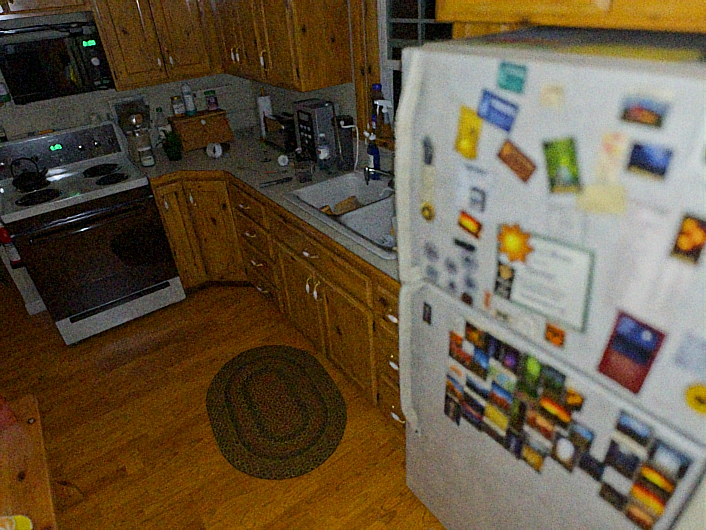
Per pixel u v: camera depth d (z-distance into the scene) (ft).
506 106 2.693
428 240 3.770
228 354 8.780
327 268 6.561
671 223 2.174
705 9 2.098
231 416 7.453
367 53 7.306
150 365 8.647
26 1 7.368
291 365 8.381
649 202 2.224
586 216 2.531
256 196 7.837
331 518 5.936
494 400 3.797
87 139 9.425
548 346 3.093
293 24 6.906
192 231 9.707
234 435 7.125
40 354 9.111
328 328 7.390
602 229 2.481
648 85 2.042
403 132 3.243
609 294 2.585
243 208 8.396
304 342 8.940
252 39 8.094
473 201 3.164
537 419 3.445
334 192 8.008
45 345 9.346
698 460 2.488
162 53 8.900
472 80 2.830
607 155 2.309
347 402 7.589
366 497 6.154
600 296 2.639
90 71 8.157
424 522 5.814
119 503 6.280
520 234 2.930
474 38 3.450
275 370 8.300
